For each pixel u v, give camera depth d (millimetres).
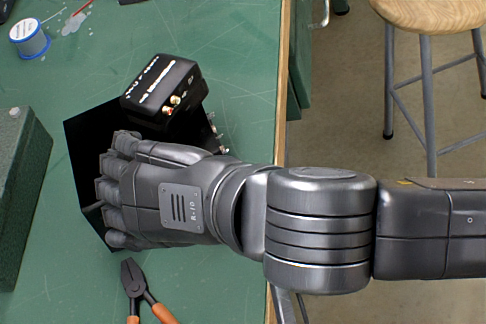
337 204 454
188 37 1035
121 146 610
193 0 1082
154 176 576
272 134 885
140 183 582
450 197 474
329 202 453
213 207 531
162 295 792
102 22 1111
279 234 469
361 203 460
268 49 976
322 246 457
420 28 1370
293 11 1219
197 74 807
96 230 804
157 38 1052
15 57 1121
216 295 774
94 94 1017
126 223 601
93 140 838
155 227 584
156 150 580
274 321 764
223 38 1013
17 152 891
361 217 463
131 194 590
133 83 805
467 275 486
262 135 889
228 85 955
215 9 1056
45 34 1129
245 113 918
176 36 1043
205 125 804
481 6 1343
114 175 613
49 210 911
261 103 921
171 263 814
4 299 846
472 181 510
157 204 577
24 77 1084
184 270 804
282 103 930
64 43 1106
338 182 456
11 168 875
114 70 1036
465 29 1354
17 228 872
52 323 808
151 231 588
